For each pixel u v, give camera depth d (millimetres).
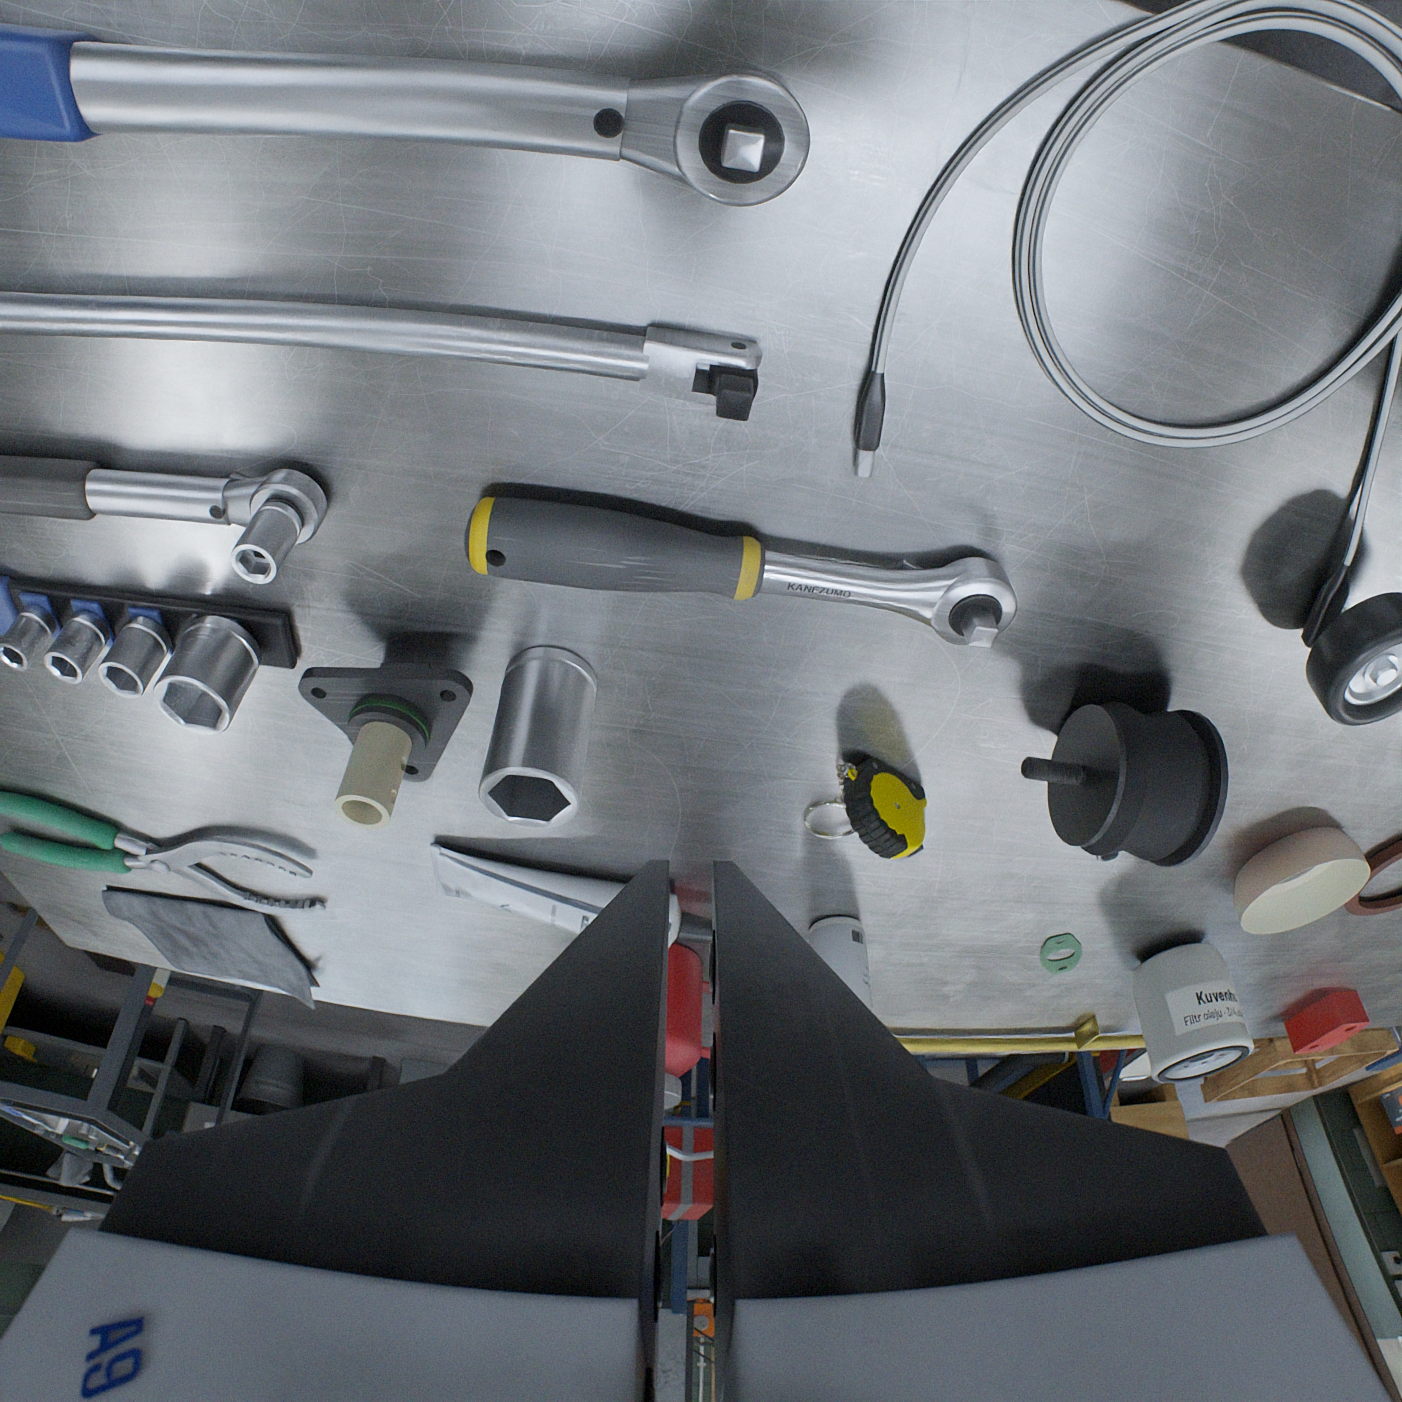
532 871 445
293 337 226
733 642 333
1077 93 185
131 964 2735
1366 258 207
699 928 452
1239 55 173
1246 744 377
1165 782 311
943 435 265
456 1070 62
